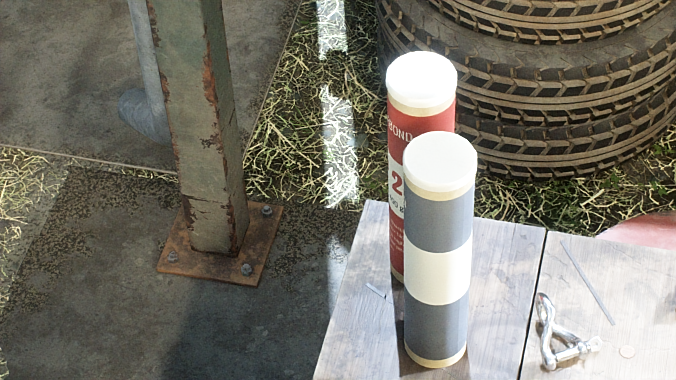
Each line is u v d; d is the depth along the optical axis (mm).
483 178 2533
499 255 1337
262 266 2408
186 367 2295
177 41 2059
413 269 1170
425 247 1138
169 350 2317
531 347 1273
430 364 1258
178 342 2326
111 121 2637
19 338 2340
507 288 1313
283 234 2460
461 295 1195
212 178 2272
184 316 2358
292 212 2490
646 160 2549
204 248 2416
